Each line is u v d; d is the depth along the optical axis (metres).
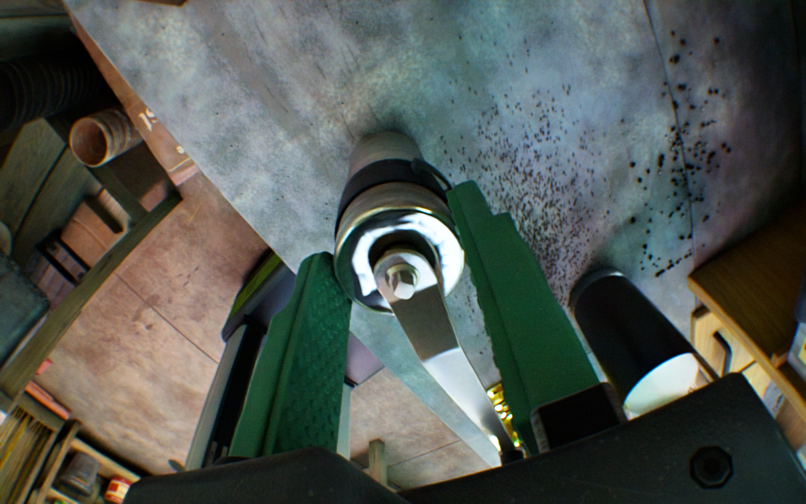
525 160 0.232
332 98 0.202
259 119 0.205
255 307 1.014
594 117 0.215
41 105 0.534
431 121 0.215
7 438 1.443
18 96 0.454
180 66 0.179
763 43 0.172
